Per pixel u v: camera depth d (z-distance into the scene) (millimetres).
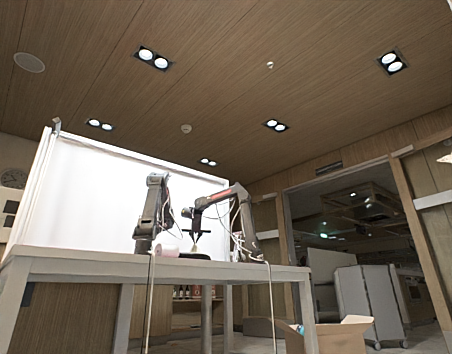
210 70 2443
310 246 11821
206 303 2386
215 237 2074
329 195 5835
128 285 1744
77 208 1537
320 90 2697
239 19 1983
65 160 1587
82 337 1523
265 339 3524
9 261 873
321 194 5890
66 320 1502
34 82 2545
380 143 3362
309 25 2032
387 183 5334
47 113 2985
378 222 7893
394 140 3244
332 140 3592
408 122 3178
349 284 3254
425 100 2846
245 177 4710
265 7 1899
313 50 2246
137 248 980
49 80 2524
